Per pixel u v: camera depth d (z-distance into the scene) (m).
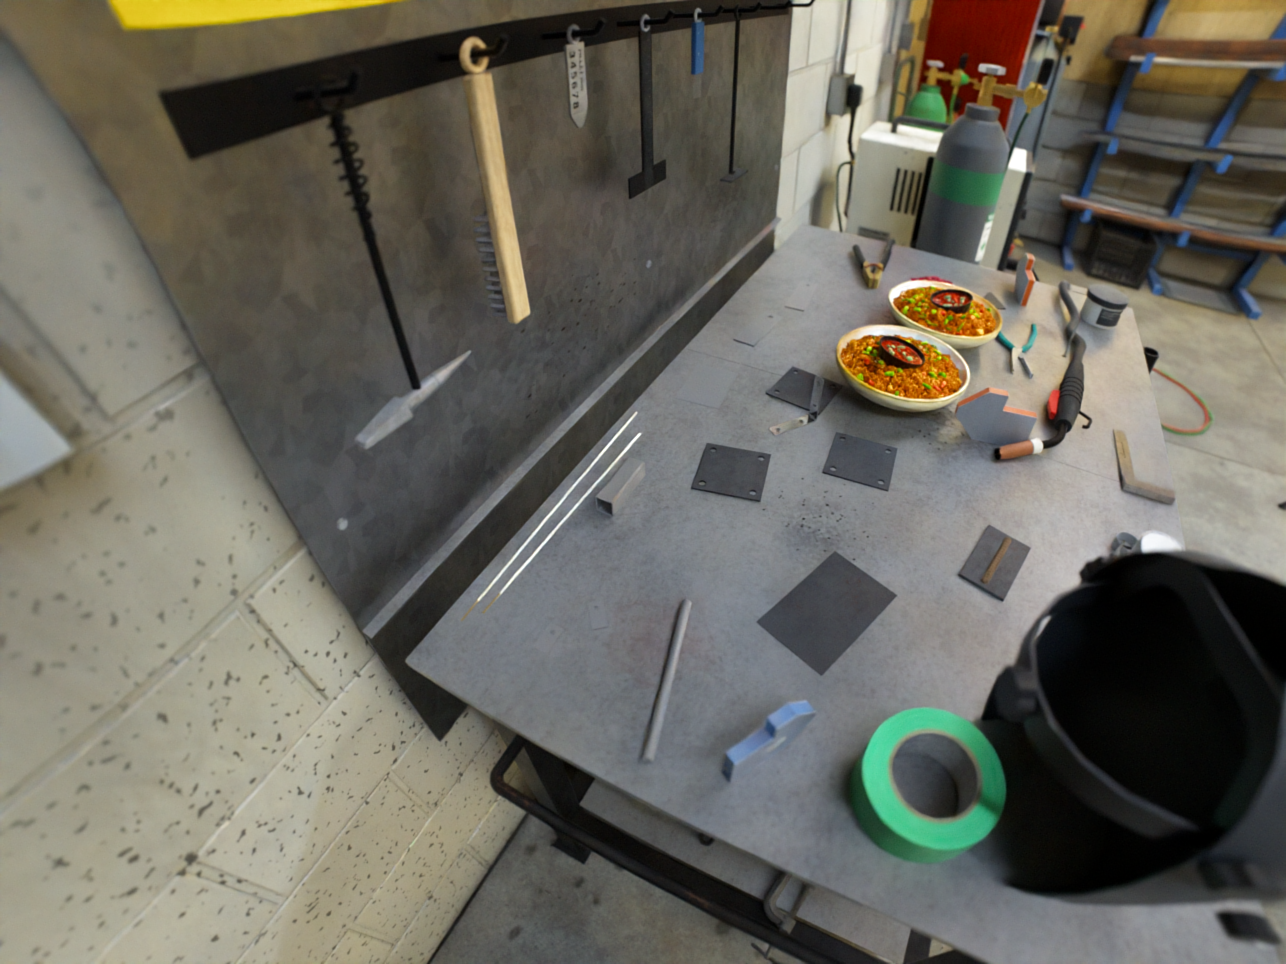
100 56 0.283
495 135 0.508
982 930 0.413
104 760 0.403
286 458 0.480
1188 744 0.433
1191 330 2.852
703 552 0.713
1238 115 2.795
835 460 0.822
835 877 0.451
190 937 0.519
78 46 0.276
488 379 0.701
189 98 0.319
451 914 1.052
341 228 0.458
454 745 0.897
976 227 1.388
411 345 0.575
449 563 0.738
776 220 1.467
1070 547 0.703
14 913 0.384
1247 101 2.751
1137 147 2.842
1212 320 2.945
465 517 0.742
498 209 0.544
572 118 0.607
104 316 0.331
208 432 0.420
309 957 0.694
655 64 0.784
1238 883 0.267
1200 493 1.948
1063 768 0.327
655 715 0.556
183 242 0.348
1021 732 0.534
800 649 0.615
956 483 0.791
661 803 0.502
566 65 0.568
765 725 0.503
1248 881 0.265
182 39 0.310
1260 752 0.271
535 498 0.880
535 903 1.112
